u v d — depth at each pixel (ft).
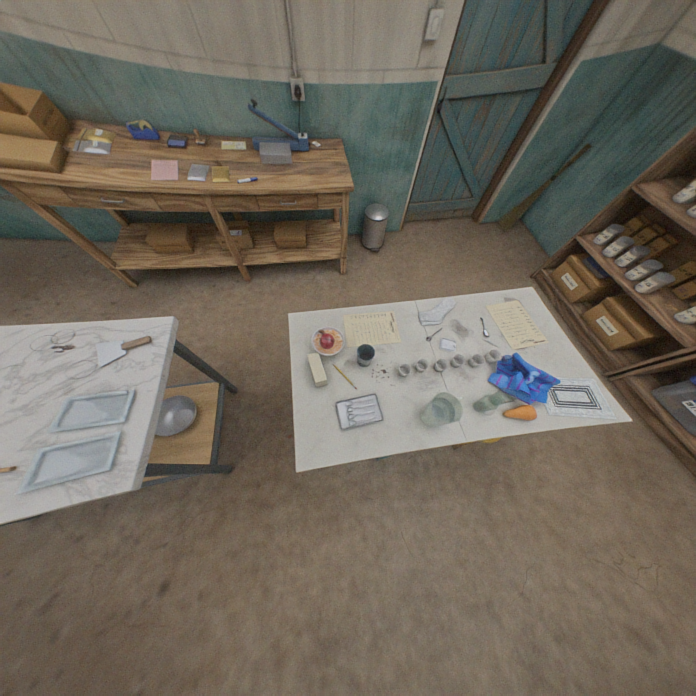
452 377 3.782
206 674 4.067
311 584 4.489
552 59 6.522
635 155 6.822
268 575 4.517
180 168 5.436
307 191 5.519
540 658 4.347
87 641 4.216
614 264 6.490
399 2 5.104
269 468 5.270
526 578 4.733
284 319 7.092
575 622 4.562
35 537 4.730
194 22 4.953
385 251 8.670
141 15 4.890
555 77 6.692
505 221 9.312
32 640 4.244
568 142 7.803
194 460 4.581
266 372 6.290
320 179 5.634
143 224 7.515
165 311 6.995
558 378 3.854
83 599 4.395
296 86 5.528
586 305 7.370
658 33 6.461
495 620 4.465
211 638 4.204
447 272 8.328
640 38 6.426
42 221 7.462
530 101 7.105
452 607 4.481
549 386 3.739
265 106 5.830
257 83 5.549
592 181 7.608
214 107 5.761
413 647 4.256
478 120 7.151
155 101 5.638
